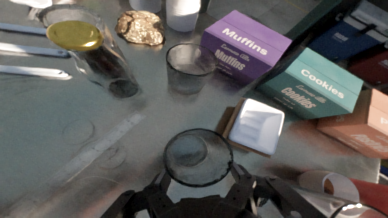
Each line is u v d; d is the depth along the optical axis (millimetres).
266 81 284
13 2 272
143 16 274
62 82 230
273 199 103
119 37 292
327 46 1116
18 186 169
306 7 2463
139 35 283
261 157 251
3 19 253
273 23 2013
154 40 290
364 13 864
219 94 287
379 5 999
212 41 247
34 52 234
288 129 289
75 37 117
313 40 1145
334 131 283
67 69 240
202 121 255
